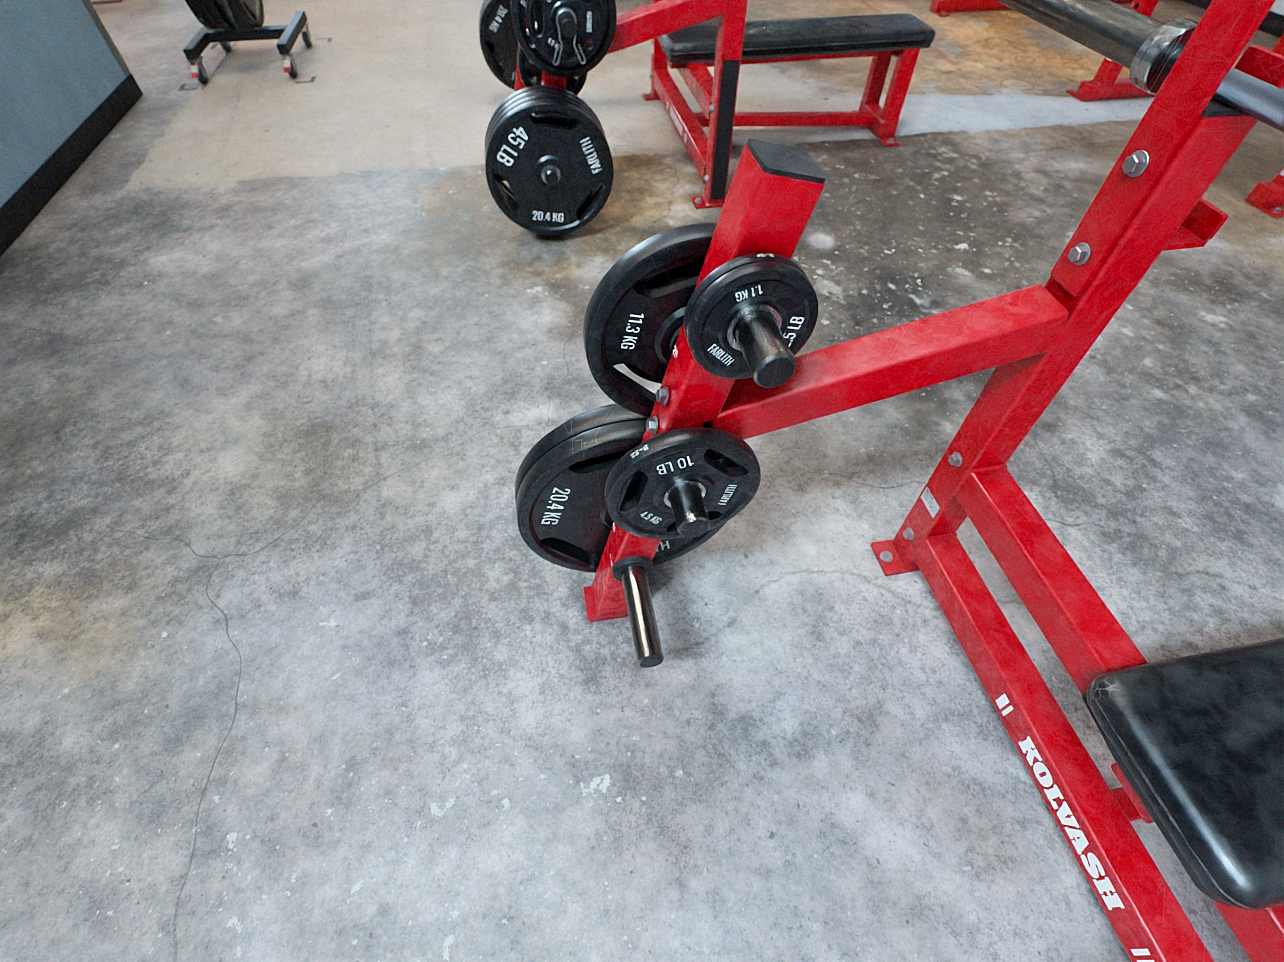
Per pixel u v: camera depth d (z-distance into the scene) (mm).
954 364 906
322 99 3242
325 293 2133
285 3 4365
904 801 1125
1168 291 2143
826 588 1403
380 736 1197
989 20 4120
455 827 1098
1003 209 2506
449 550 1468
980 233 2387
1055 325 880
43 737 1196
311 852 1074
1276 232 2393
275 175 2693
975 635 1195
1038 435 1707
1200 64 658
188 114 3116
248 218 2457
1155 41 716
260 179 2669
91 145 2838
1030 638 1327
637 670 1281
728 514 996
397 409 1771
